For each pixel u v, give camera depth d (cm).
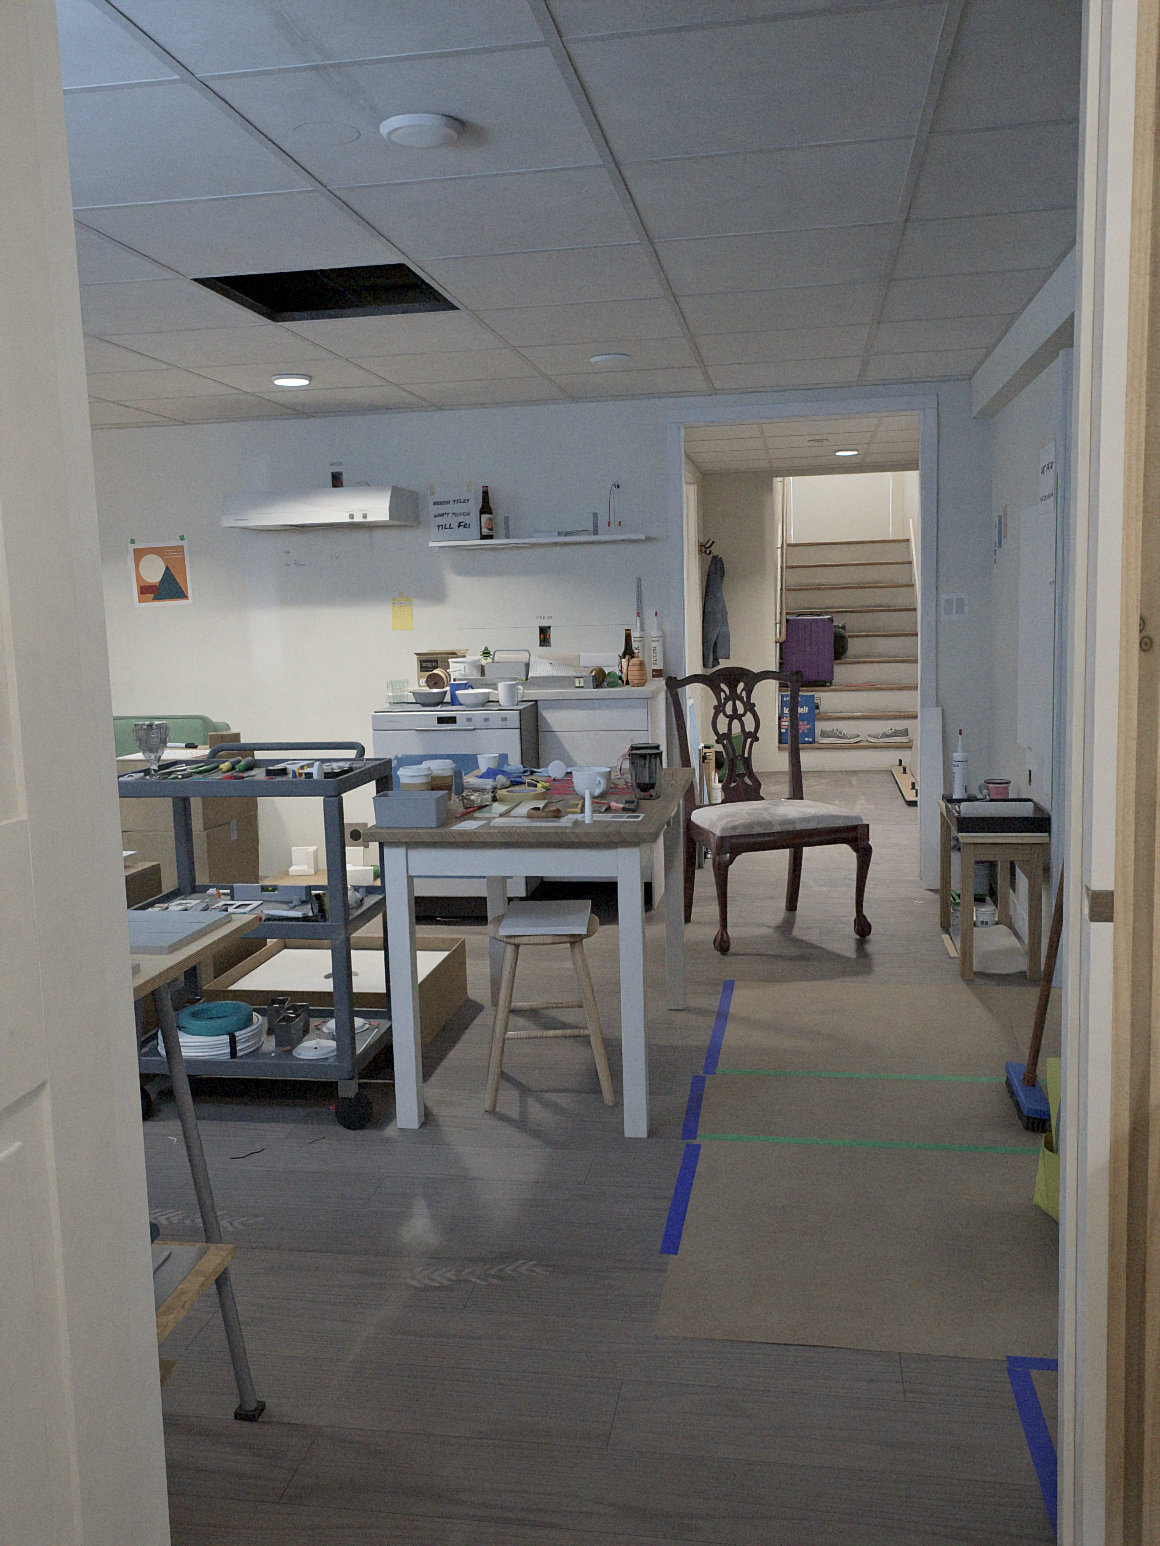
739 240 331.6
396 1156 312.4
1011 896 521.2
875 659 1023.4
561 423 595.0
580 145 259.3
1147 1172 118.9
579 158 266.8
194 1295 194.5
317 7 197.1
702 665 944.7
